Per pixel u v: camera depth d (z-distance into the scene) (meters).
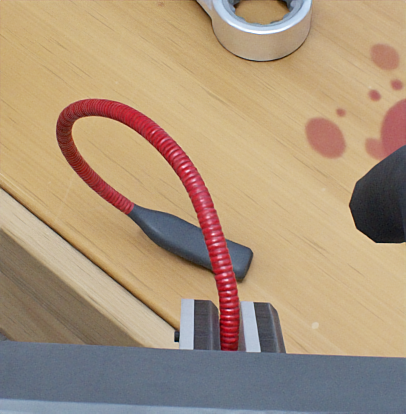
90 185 0.368
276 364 0.209
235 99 0.422
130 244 0.394
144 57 0.432
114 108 0.295
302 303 0.382
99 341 0.418
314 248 0.392
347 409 0.194
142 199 0.403
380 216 0.089
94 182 0.367
